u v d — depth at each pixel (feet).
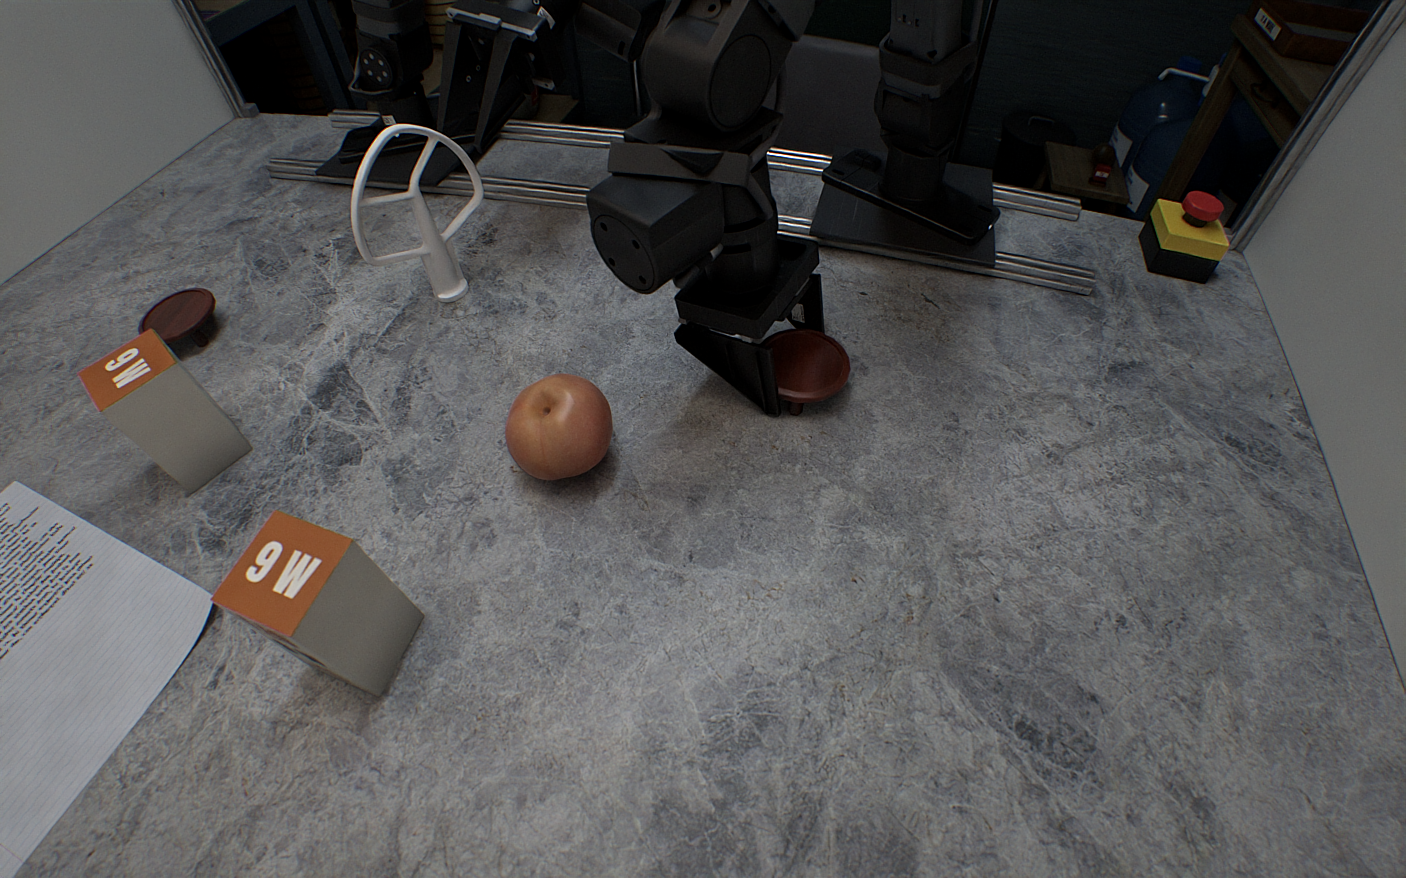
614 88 8.357
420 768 1.217
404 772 1.210
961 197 2.243
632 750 1.255
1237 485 1.643
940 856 1.132
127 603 1.402
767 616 1.435
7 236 2.170
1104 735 1.261
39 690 1.266
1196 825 1.145
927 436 1.742
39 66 2.145
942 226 2.134
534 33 1.692
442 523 1.568
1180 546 1.531
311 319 2.027
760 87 1.237
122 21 2.379
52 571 1.447
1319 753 1.217
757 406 1.752
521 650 1.378
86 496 1.591
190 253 2.278
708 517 1.588
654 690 1.331
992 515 1.592
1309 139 1.935
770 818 1.179
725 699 1.322
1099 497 1.622
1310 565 1.490
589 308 2.043
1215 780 1.194
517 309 2.042
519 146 2.687
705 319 1.578
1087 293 2.102
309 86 4.786
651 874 1.116
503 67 1.716
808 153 2.508
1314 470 1.672
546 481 1.647
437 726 1.270
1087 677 1.338
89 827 1.109
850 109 4.961
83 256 2.288
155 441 1.456
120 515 1.556
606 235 1.305
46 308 2.092
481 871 1.107
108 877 1.059
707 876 1.115
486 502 1.607
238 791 1.166
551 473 1.527
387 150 2.487
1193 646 1.372
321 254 2.245
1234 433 1.754
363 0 2.045
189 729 1.235
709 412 1.788
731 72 1.151
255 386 1.845
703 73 1.119
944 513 1.596
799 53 4.788
